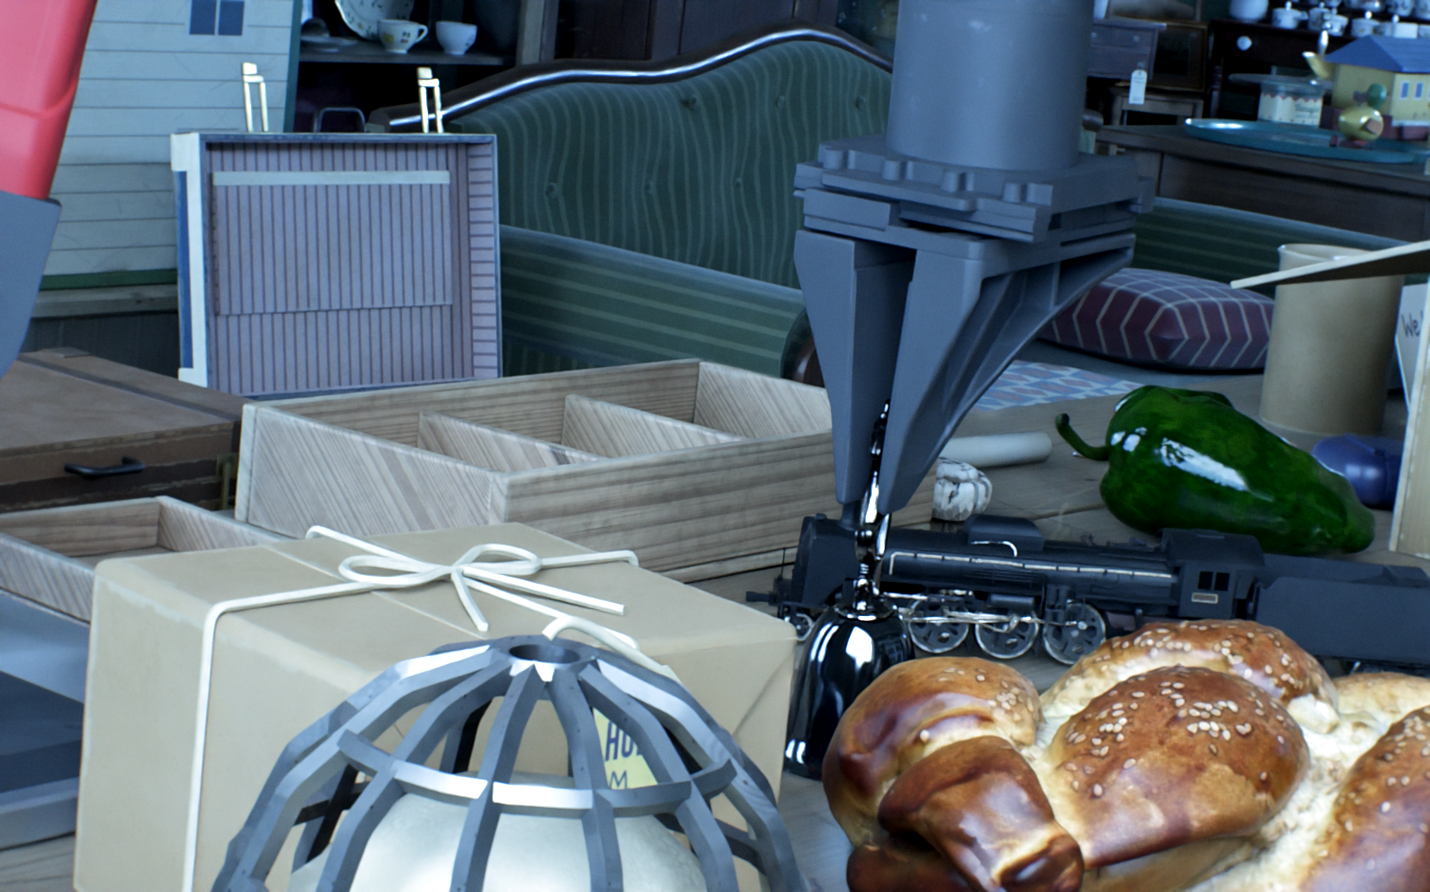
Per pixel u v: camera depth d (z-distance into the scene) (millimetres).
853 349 886
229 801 683
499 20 6686
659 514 1094
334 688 651
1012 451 1391
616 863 526
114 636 715
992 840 732
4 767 769
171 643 697
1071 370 4628
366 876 553
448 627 693
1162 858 746
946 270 863
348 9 6434
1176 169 5471
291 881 572
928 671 797
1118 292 4724
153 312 3486
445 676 556
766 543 1149
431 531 784
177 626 695
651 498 1089
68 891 743
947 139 883
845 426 891
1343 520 1246
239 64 3558
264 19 3574
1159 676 769
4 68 793
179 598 697
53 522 1028
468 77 6764
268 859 551
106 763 721
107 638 718
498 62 6420
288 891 572
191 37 3494
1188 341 4651
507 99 4143
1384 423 1632
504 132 4074
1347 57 5972
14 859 760
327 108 3523
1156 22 11124
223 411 3018
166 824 703
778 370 3570
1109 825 737
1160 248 5112
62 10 797
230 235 3444
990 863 730
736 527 1132
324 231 3542
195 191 3374
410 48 6412
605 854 526
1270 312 4796
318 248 3536
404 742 541
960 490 1260
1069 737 757
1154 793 739
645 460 1082
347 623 687
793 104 4562
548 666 554
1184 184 5463
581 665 557
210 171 3429
